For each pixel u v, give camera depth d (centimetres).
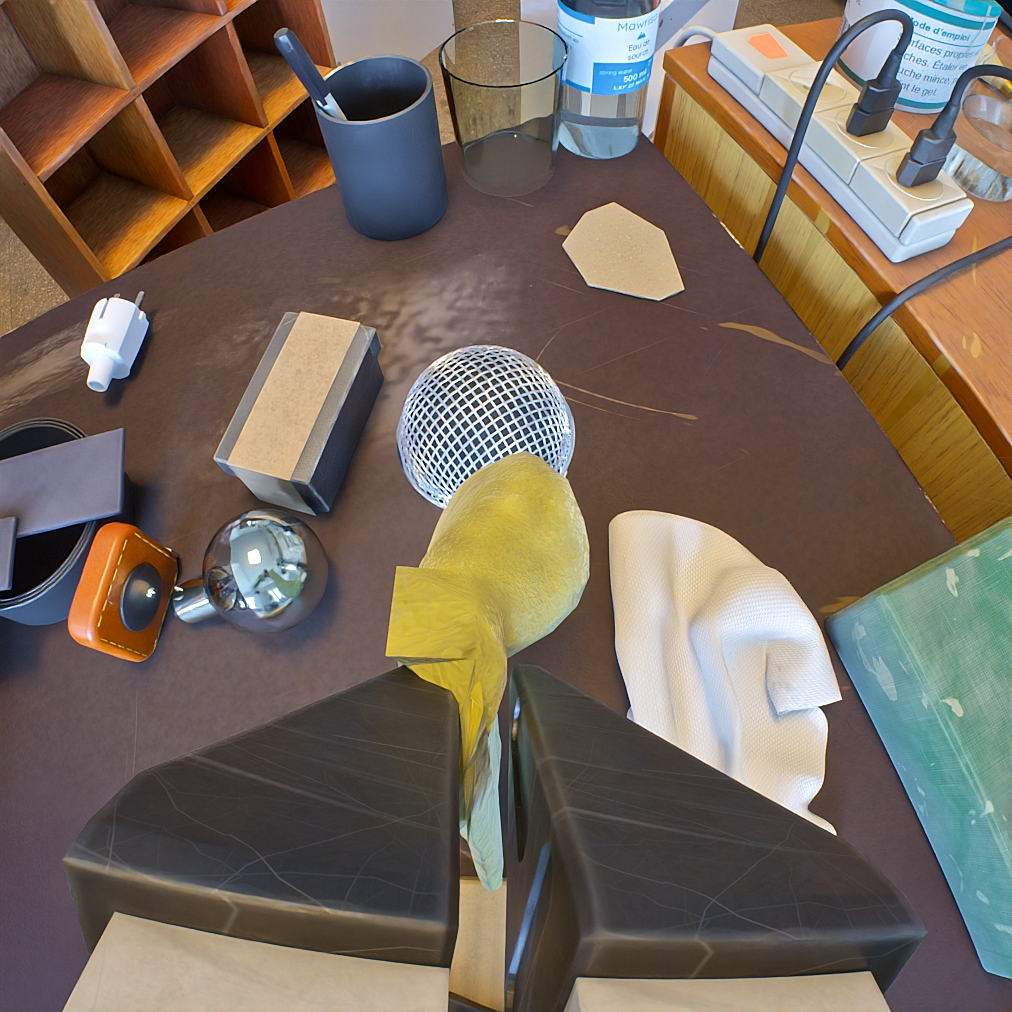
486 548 10.0
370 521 36.2
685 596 32.9
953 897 27.0
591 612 33.6
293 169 118.8
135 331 39.8
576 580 10.2
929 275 36.5
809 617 29.7
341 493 36.9
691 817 5.5
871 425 36.4
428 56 169.1
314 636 34.1
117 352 38.3
